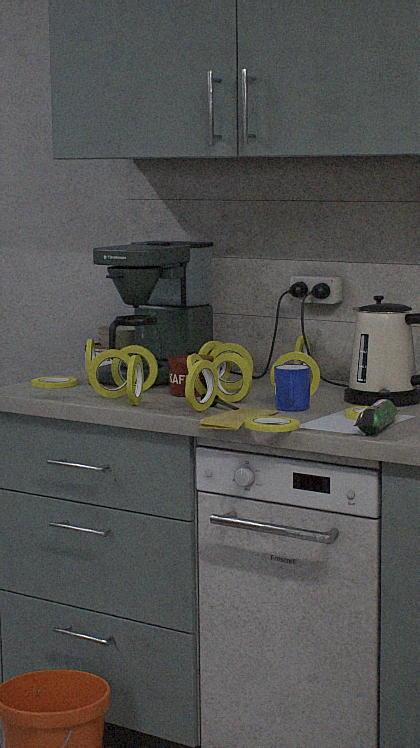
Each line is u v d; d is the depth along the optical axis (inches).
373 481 107.47
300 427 111.59
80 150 133.72
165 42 126.10
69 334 155.23
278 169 135.81
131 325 132.65
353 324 133.25
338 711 112.55
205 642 119.73
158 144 128.14
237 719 118.82
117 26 129.05
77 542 126.54
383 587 108.07
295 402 118.52
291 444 110.35
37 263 156.59
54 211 154.03
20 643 132.73
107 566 124.78
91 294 152.53
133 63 128.55
